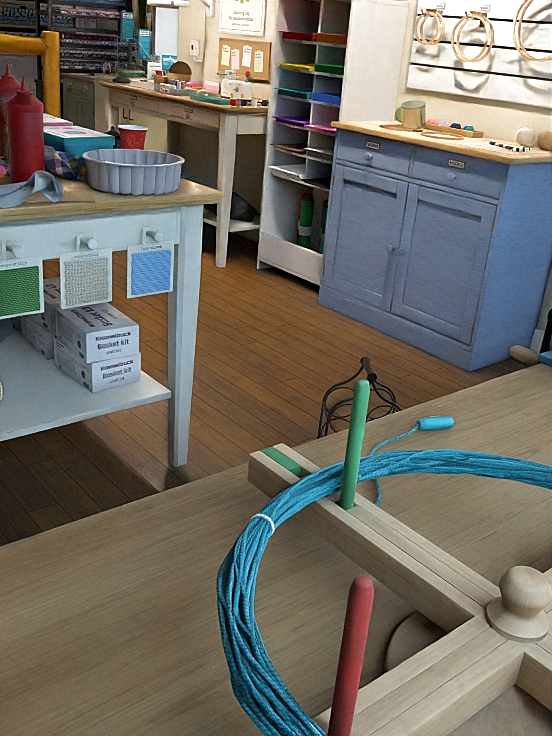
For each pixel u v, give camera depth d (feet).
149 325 10.431
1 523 6.181
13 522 6.206
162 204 5.929
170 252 6.023
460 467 2.139
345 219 11.042
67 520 6.291
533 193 9.306
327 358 9.871
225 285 12.291
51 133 6.556
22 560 1.986
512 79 10.010
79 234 5.499
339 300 11.441
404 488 2.456
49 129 6.769
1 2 23.487
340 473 2.038
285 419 8.235
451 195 9.507
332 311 11.554
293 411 8.423
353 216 10.907
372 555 1.861
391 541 1.862
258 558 1.685
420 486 2.475
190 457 7.361
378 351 10.231
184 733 1.541
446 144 9.356
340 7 11.346
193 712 1.590
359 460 1.936
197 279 6.496
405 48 11.316
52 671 1.658
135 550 2.062
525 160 8.857
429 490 2.457
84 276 5.624
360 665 1.233
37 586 1.901
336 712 1.272
